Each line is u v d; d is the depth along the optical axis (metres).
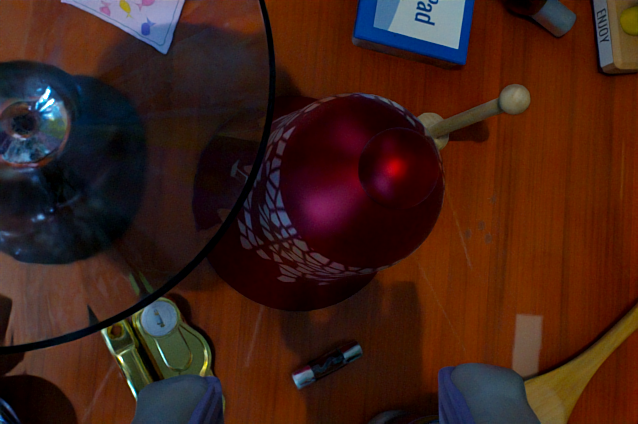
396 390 0.397
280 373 0.382
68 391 0.355
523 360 0.417
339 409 0.388
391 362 0.397
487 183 0.419
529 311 0.420
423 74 0.414
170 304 0.344
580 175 0.435
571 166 0.434
